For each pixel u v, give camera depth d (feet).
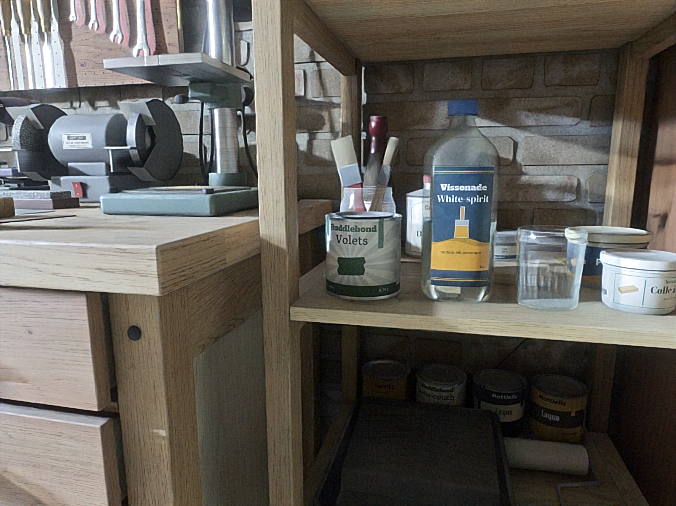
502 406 2.979
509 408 2.978
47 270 1.496
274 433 2.020
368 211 2.208
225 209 2.281
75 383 1.596
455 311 1.823
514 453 2.682
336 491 2.476
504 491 2.307
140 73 2.354
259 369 2.842
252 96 3.280
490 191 1.823
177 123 3.350
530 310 1.831
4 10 3.553
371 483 2.538
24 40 3.668
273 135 1.779
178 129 3.365
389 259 1.991
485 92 3.091
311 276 2.428
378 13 2.165
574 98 2.964
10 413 1.697
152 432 1.660
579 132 3.003
